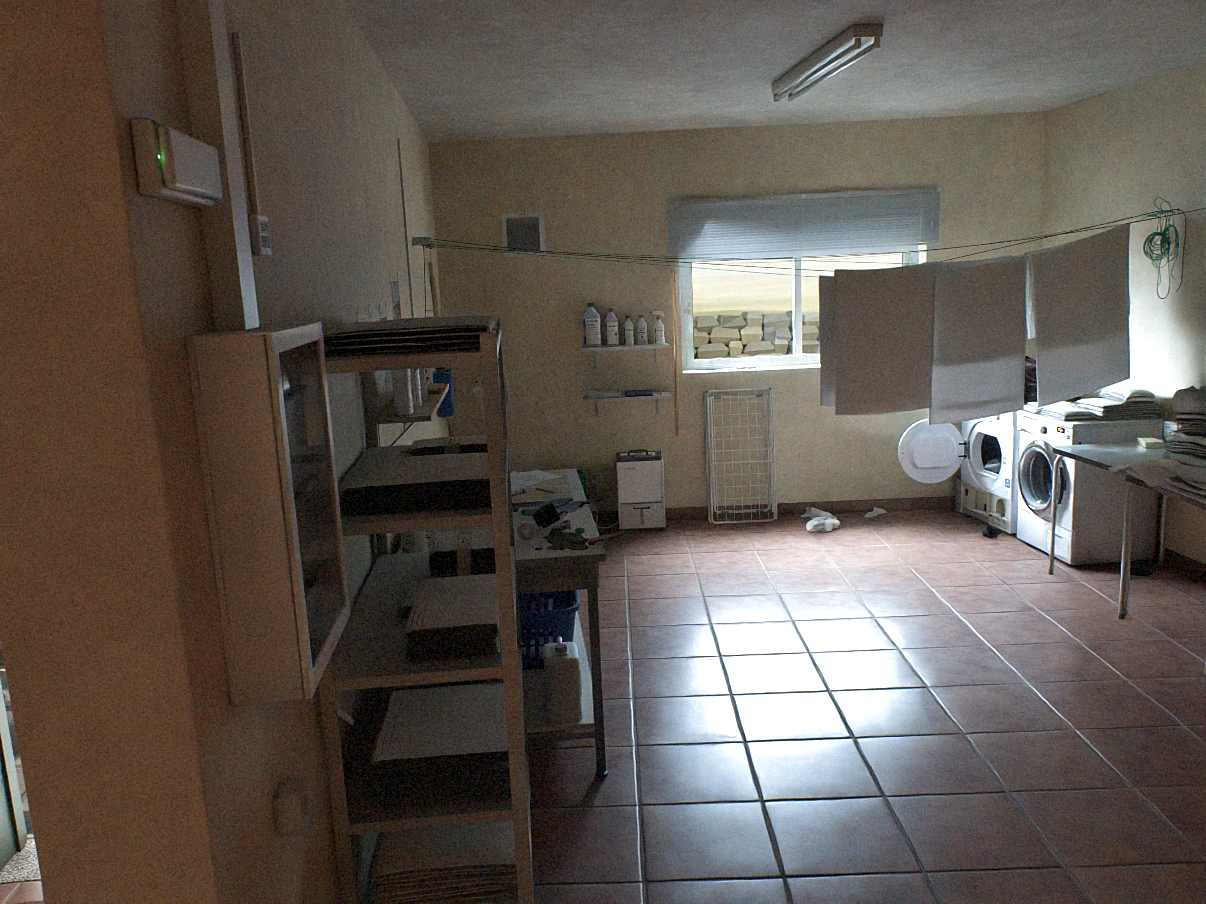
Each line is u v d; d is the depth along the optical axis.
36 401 1.294
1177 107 5.242
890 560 5.860
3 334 1.275
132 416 1.309
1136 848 2.943
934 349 5.484
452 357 2.059
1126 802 3.189
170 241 1.416
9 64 1.217
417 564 3.013
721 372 6.849
